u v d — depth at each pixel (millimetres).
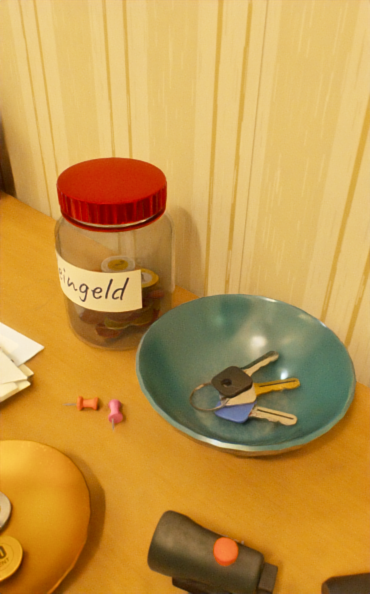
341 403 287
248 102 332
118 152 436
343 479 294
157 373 316
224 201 382
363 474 297
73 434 313
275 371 348
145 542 261
